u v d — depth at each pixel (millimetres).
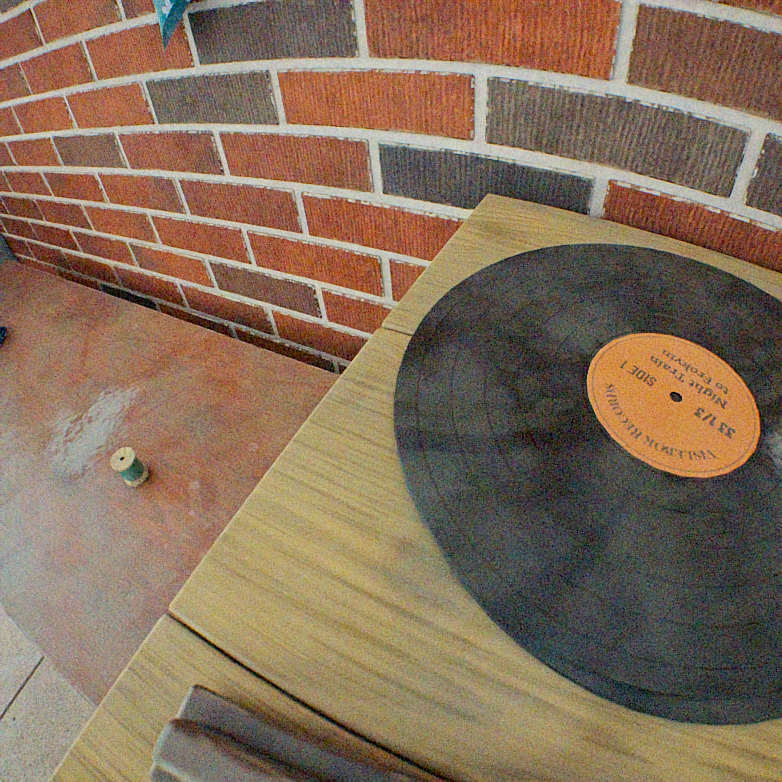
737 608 162
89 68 497
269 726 138
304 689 163
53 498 500
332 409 251
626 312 279
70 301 770
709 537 183
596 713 149
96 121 567
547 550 188
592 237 345
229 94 448
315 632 178
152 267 786
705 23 231
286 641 176
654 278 300
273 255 614
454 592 185
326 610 184
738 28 222
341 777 127
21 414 595
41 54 507
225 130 493
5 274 882
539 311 283
